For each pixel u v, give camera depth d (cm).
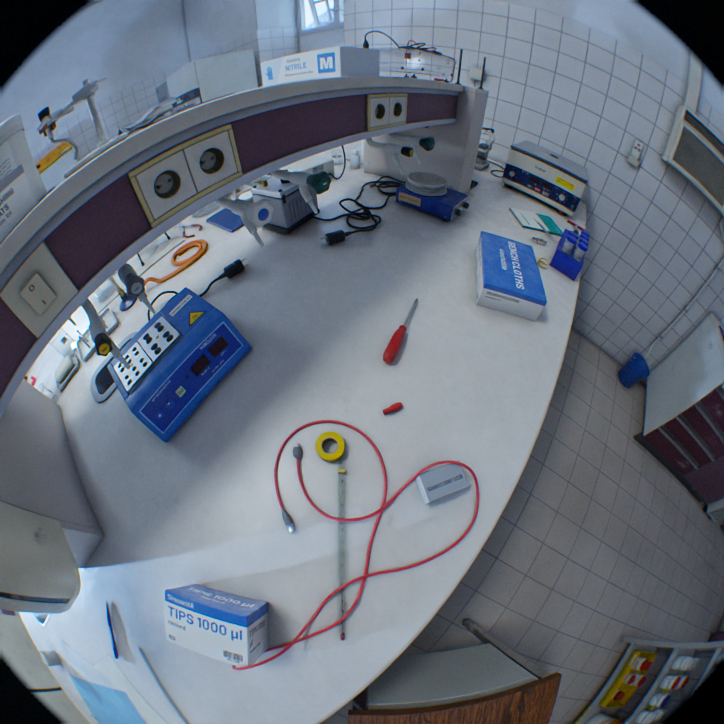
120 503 38.1
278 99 26.9
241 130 27.7
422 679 45.2
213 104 20.8
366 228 77.6
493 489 41.4
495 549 107.6
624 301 129.8
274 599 32.8
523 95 85.2
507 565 102.7
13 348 15.0
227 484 42.1
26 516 15.6
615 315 141.3
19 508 15.7
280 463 44.3
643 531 96.3
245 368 53.8
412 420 48.2
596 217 111.0
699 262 68.5
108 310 64.6
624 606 73.6
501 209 90.4
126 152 16.8
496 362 54.1
